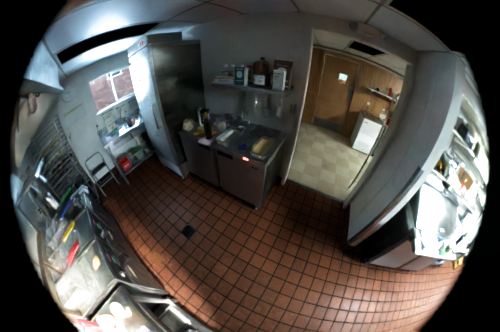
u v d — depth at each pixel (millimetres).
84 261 369
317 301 930
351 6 419
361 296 820
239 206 1923
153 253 1288
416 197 710
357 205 1466
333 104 3329
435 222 460
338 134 3599
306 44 1015
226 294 1054
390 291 682
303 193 2091
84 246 446
